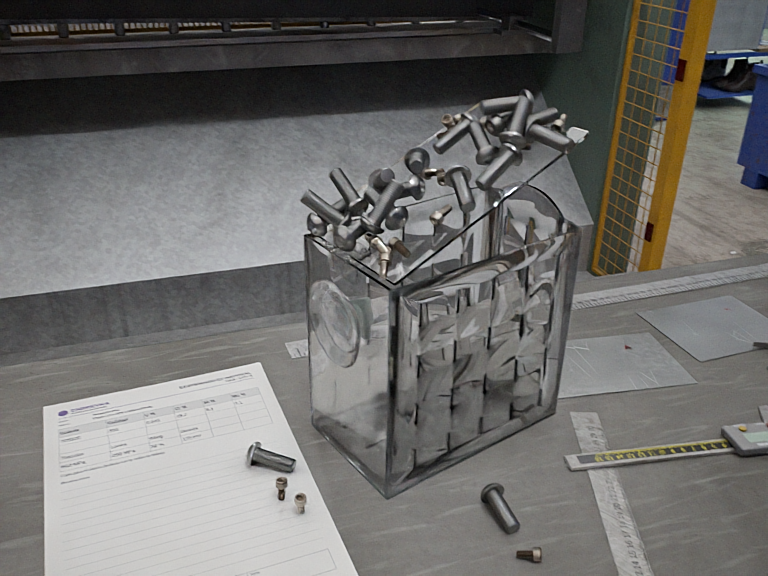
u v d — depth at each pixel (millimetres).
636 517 600
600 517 600
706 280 967
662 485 633
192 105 2551
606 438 687
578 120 2680
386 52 2452
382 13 2665
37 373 766
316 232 581
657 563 559
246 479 631
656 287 948
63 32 2475
